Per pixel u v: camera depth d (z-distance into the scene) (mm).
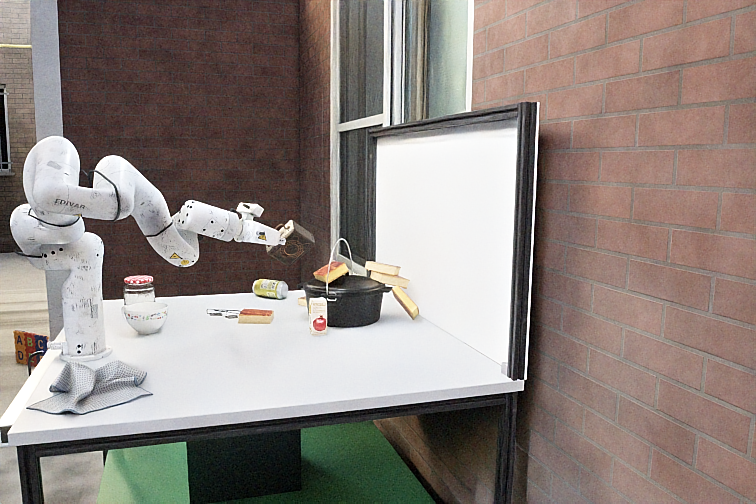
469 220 1650
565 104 1325
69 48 3603
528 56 1454
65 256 1474
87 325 1510
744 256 913
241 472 1831
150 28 3726
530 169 1336
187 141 3892
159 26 3740
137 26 3702
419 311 2023
